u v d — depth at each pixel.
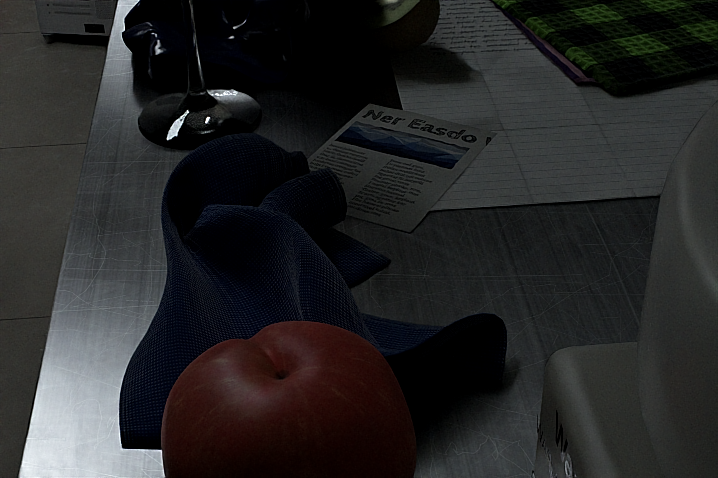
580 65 0.674
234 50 0.707
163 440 0.359
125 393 0.448
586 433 0.286
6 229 2.175
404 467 0.353
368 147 0.609
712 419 0.242
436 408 0.443
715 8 0.733
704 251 0.254
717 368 0.236
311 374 0.350
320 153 0.604
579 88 0.660
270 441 0.334
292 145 0.613
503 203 0.561
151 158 0.604
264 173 0.531
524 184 0.575
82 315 0.495
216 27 0.720
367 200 0.566
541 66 0.684
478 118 0.633
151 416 0.434
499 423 0.436
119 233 0.547
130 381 0.451
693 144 0.293
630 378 0.301
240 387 0.347
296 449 0.333
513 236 0.539
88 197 0.574
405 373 0.460
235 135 0.543
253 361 0.357
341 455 0.337
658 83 0.659
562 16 0.726
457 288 0.506
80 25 2.820
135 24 0.715
